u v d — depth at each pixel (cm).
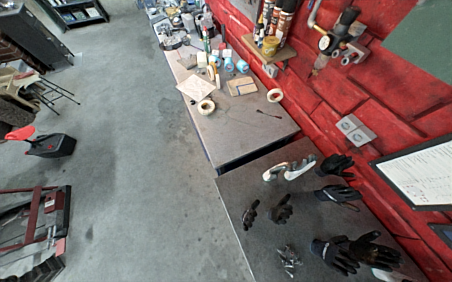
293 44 76.0
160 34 143.9
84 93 237.3
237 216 69.3
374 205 69.3
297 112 93.5
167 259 132.6
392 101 48.5
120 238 140.7
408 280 48.1
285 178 77.1
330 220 68.1
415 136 47.0
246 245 63.8
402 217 60.5
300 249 62.9
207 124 95.6
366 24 47.0
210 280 125.2
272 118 97.3
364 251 52.1
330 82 65.3
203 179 167.4
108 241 139.7
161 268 129.5
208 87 112.3
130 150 186.4
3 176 171.7
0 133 191.2
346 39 50.1
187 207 153.3
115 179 168.5
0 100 182.1
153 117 211.8
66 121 210.0
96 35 325.8
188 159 179.5
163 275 127.2
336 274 58.9
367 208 70.4
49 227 136.5
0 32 216.0
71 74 261.0
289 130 92.4
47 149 169.2
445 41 21.6
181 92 115.7
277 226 67.2
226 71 121.4
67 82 250.7
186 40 136.8
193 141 191.7
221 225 145.1
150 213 151.0
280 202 61.8
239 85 110.7
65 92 238.9
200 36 140.0
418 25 23.3
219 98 106.7
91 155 183.6
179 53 134.7
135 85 245.2
